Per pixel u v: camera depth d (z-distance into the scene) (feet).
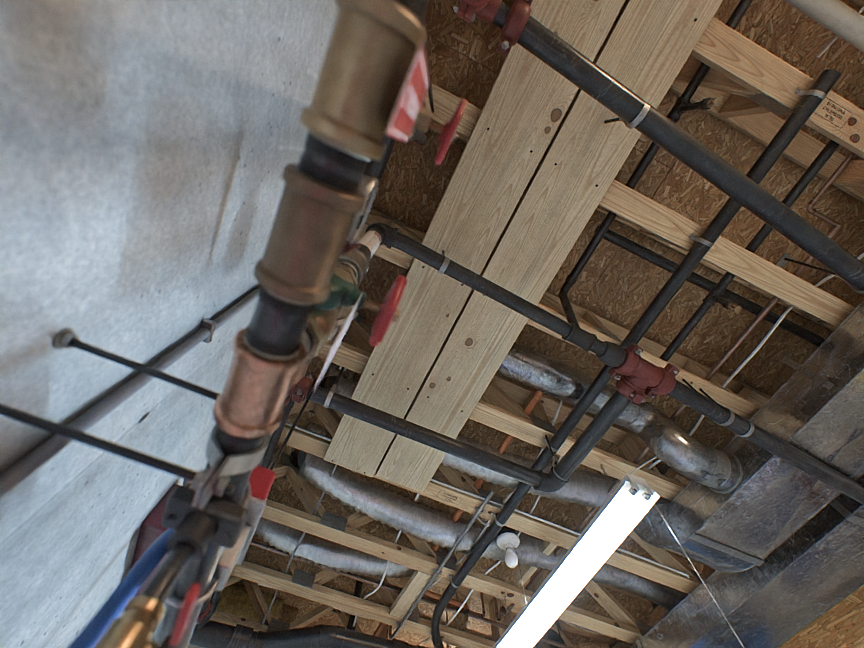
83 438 1.184
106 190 1.388
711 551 5.618
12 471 1.458
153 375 1.518
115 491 2.485
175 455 3.313
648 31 3.763
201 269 2.344
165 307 2.124
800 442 4.839
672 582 6.854
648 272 5.964
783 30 4.782
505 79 3.947
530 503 7.797
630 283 6.037
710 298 5.094
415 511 6.650
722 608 6.226
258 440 1.358
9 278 1.172
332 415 6.504
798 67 4.921
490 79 5.064
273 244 1.063
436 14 4.819
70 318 1.480
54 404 1.595
